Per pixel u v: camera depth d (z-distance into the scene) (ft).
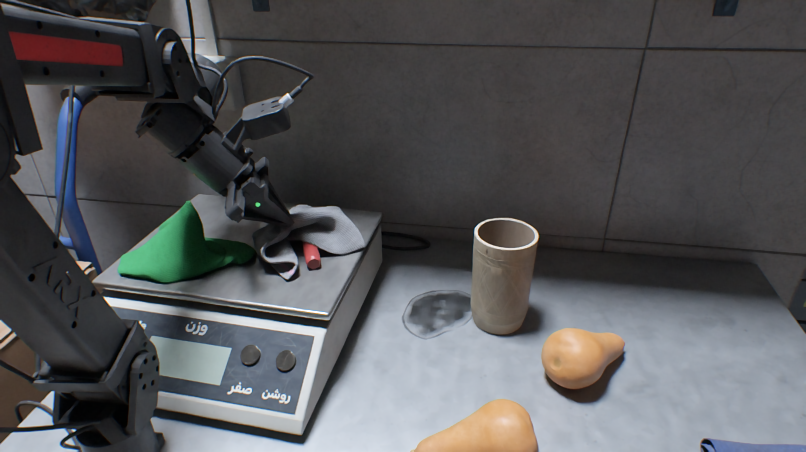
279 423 1.844
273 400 1.866
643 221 2.752
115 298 2.150
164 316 2.067
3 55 1.085
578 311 2.440
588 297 2.526
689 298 2.510
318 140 2.847
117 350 1.609
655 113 2.482
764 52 2.287
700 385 2.059
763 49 2.286
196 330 2.023
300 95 2.741
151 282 2.126
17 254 1.222
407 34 2.502
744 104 2.399
